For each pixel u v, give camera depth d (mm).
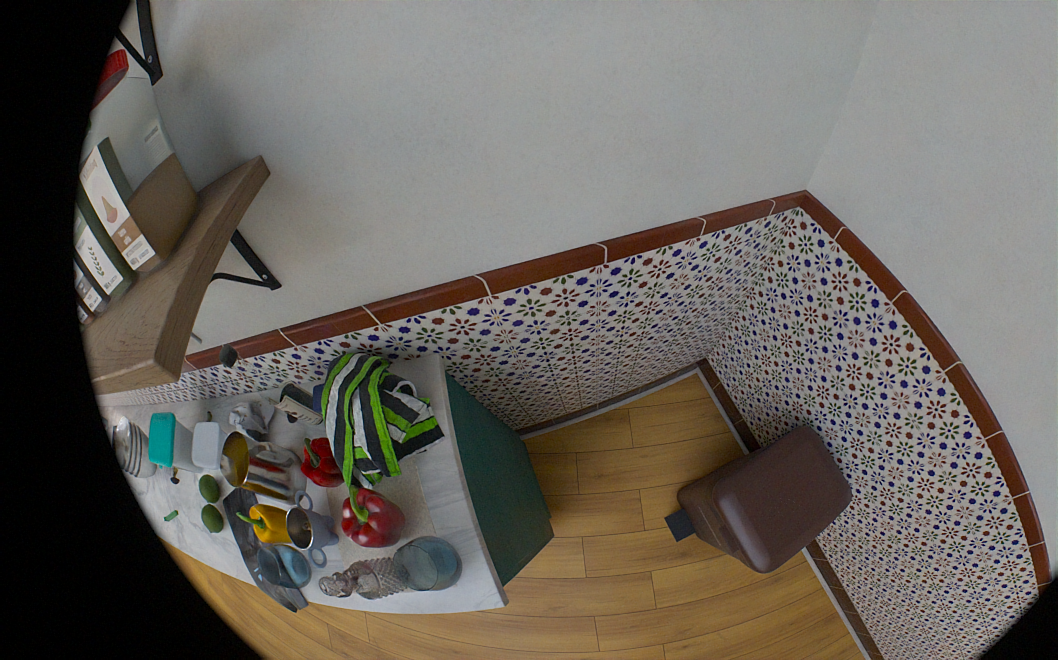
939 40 276
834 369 686
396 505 294
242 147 160
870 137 487
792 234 758
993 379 275
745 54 361
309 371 400
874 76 430
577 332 683
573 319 636
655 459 1139
